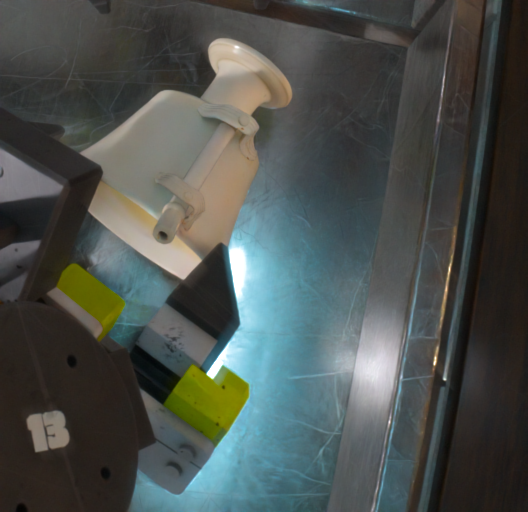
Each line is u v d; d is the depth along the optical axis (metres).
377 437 0.381
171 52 0.526
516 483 0.397
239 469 0.452
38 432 0.176
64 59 0.523
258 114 0.515
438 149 0.410
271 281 0.485
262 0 0.341
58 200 0.232
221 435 0.273
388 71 0.526
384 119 0.516
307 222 0.496
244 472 0.451
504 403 0.410
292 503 0.446
